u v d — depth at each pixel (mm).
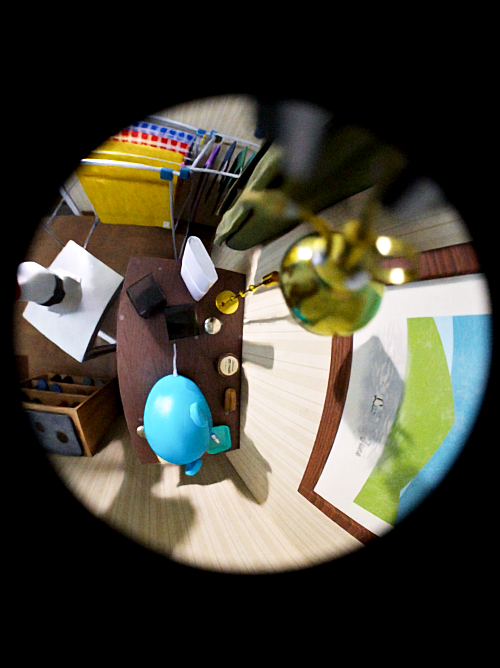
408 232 84
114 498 157
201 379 400
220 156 410
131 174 215
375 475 86
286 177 128
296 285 79
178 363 366
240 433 464
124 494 193
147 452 278
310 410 228
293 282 81
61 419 211
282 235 318
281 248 323
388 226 105
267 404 342
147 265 309
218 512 248
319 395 217
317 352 232
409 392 88
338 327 74
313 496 142
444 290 57
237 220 234
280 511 213
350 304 65
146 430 179
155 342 332
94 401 430
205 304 409
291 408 270
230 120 201
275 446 293
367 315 66
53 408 197
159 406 200
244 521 220
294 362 278
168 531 132
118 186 238
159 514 180
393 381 108
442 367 59
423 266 71
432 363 70
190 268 276
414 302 90
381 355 127
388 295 119
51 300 154
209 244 1178
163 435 168
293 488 207
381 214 108
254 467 362
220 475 446
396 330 111
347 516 81
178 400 220
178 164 227
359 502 82
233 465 519
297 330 277
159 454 164
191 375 384
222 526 193
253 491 348
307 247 72
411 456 60
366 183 101
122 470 292
